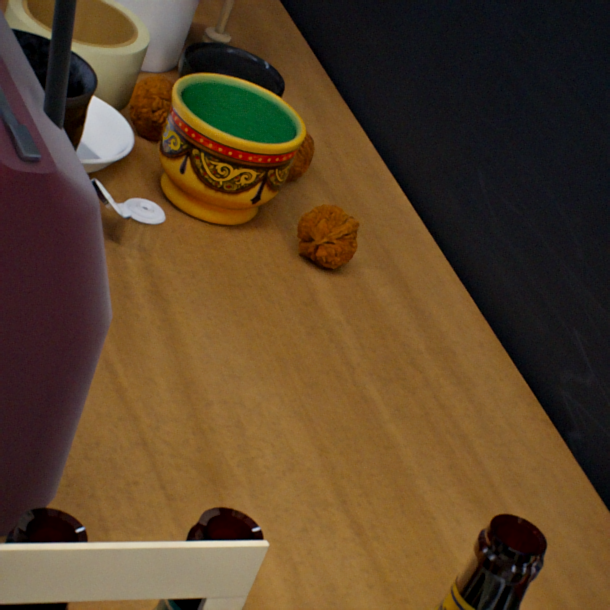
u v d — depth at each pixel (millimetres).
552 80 1124
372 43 1347
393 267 1174
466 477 1001
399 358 1082
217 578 611
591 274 1069
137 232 1074
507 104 1169
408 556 923
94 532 855
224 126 1180
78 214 734
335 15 1408
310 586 877
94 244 751
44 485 815
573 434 1071
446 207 1228
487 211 1180
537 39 1144
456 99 1229
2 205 714
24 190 715
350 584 888
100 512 869
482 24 1206
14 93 763
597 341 1057
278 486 935
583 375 1067
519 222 1144
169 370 989
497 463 1024
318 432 988
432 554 932
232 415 974
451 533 953
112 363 976
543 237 1118
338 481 957
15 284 737
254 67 1287
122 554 585
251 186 1116
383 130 1320
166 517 883
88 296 760
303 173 1242
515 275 1143
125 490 889
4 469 795
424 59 1274
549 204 1115
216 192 1114
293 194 1211
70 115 1007
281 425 982
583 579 959
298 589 872
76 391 789
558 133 1113
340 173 1262
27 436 788
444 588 912
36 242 730
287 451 963
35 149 719
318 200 1217
